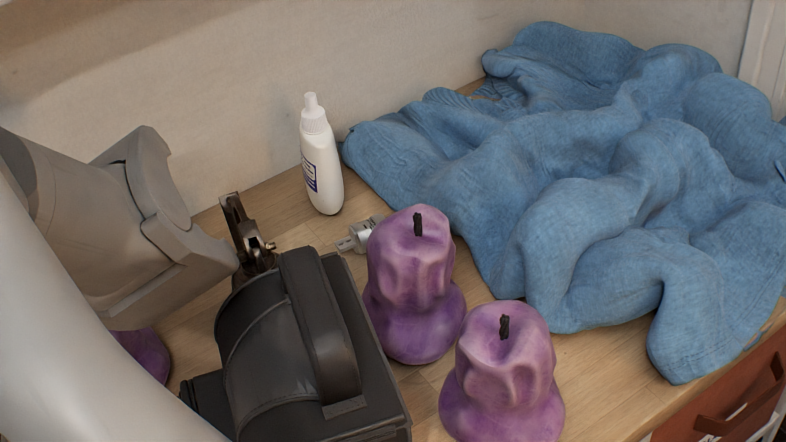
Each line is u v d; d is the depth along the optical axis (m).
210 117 0.798
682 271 0.639
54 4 0.645
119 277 0.448
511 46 0.936
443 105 0.870
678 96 0.847
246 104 0.815
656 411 0.648
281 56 0.807
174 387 0.697
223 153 0.832
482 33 0.949
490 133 0.777
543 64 0.928
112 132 0.744
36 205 0.363
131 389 0.204
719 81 0.784
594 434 0.638
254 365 0.521
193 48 0.745
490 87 0.964
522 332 0.566
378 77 0.895
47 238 0.375
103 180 0.425
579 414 0.652
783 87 0.804
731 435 0.901
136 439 0.198
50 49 0.664
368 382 0.499
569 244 0.679
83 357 0.203
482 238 0.763
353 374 0.474
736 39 0.845
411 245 0.640
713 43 0.875
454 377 0.647
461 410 0.627
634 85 0.836
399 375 0.692
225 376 0.550
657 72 0.833
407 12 0.868
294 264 0.507
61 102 0.697
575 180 0.720
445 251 0.647
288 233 0.819
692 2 0.873
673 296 0.629
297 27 0.799
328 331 0.469
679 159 0.762
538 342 0.563
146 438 0.200
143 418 0.202
